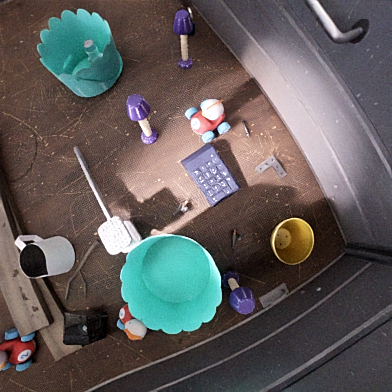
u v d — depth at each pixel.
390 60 0.216
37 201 0.476
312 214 0.485
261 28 0.372
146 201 0.481
